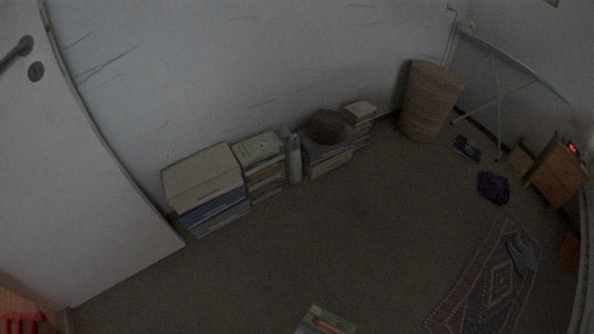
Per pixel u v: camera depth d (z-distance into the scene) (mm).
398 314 795
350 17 791
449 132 1581
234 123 912
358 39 916
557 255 838
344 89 1141
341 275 912
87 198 489
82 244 559
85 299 713
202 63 636
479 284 826
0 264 247
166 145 775
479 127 1658
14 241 299
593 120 509
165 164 830
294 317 805
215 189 841
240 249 981
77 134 363
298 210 1111
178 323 756
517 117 1239
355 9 765
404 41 1079
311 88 1012
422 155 1379
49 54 185
